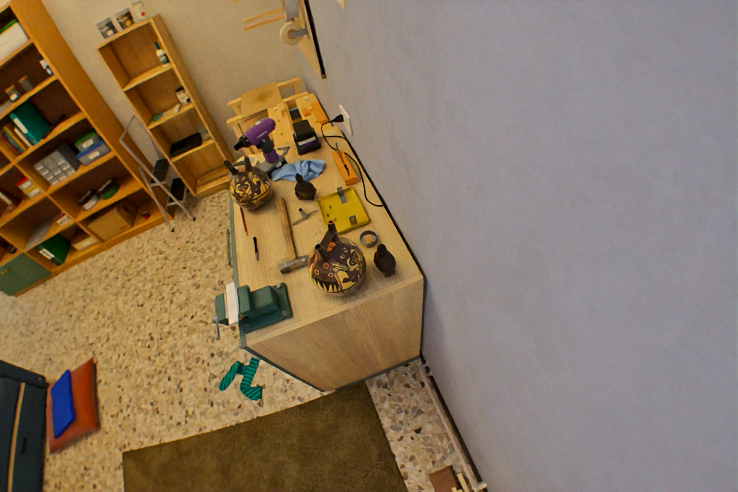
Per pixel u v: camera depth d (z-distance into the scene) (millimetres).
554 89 191
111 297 1942
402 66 433
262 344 728
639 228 162
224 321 676
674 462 154
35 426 1206
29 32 960
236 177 904
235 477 1165
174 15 1525
